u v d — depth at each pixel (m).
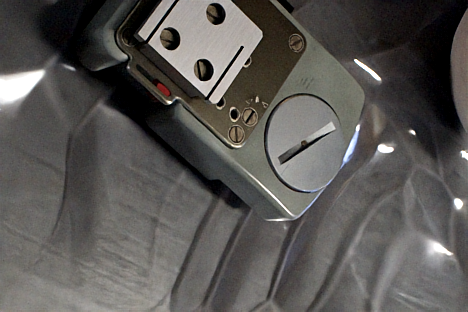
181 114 0.183
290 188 0.196
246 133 0.189
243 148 0.190
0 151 0.181
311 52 0.197
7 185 0.182
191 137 0.187
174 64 0.176
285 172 0.194
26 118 0.184
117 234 0.193
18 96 0.183
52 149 0.186
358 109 0.204
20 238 0.183
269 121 0.192
